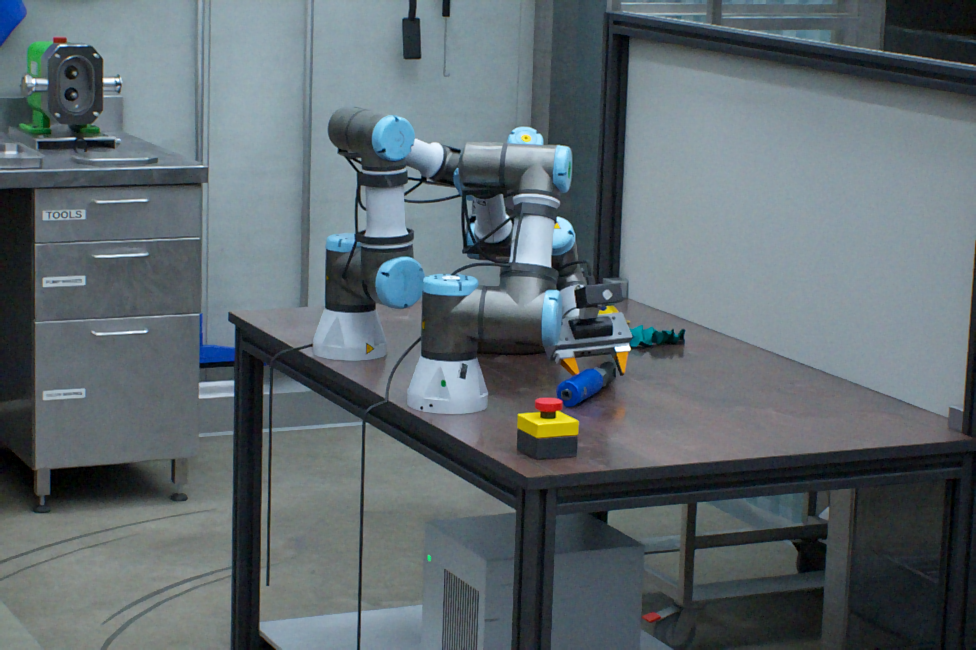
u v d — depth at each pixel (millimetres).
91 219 6249
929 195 3973
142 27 6995
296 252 7320
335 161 7318
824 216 4258
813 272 4299
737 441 3757
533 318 3839
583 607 4272
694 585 5473
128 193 6277
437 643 4381
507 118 7529
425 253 7498
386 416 3996
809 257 4308
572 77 7439
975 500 3859
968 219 3881
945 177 3931
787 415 3942
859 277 4169
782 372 4268
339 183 7337
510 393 4035
